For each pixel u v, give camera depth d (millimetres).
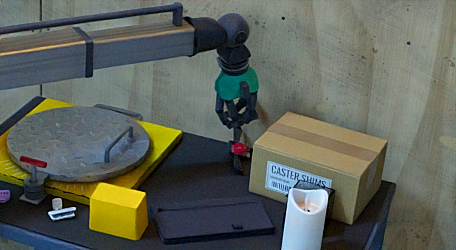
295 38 2195
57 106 2338
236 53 2041
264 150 2042
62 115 2258
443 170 2207
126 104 2429
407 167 2236
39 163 1967
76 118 2250
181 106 2376
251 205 2024
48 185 2024
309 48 2194
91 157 2100
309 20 2165
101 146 2145
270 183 2067
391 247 2342
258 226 1957
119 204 1880
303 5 2155
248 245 1926
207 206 2007
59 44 1821
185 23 1979
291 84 2248
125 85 2406
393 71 2148
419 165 2223
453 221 2254
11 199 2001
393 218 2306
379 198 2119
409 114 2178
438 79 2119
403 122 2192
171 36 1940
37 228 1918
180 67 2330
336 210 2019
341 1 2120
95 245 1884
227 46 2036
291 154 2017
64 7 2370
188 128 2396
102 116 2269
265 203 2067
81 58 1852
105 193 1906
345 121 2241
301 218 1817
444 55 2090
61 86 2474
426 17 2068
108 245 1888
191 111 2372
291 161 2022
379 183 2142
